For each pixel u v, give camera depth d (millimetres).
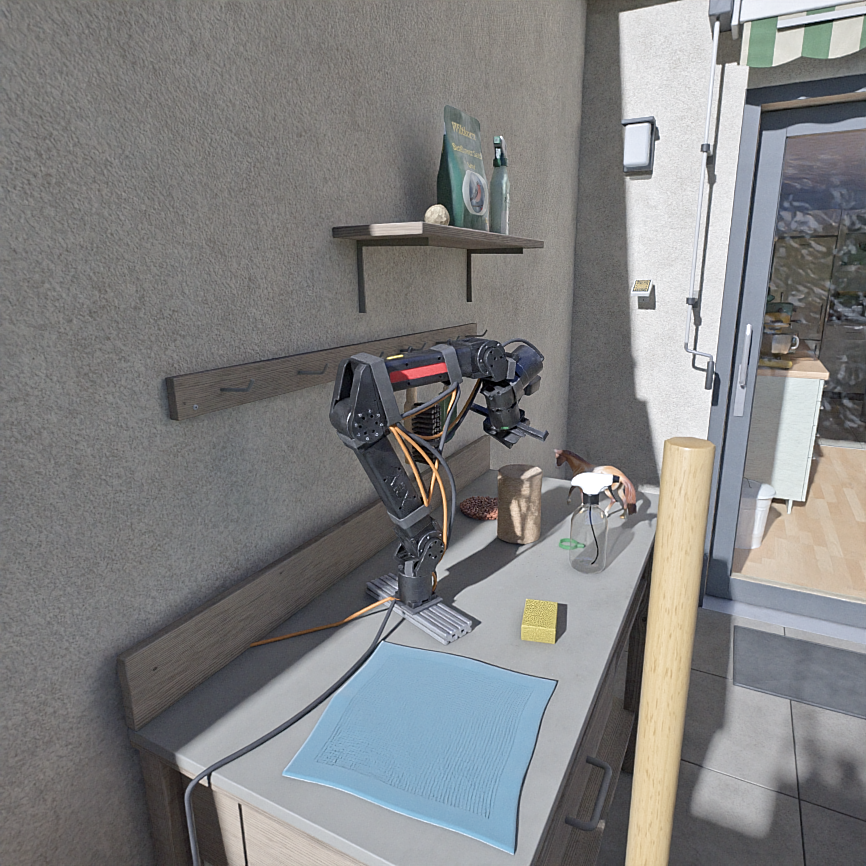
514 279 1946
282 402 1017
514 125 1804
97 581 749
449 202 1284
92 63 674
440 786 688
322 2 998
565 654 930
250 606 944
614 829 1601
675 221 2361
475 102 1551
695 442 146
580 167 2478
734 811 1652
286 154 962
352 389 873
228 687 862
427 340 1420
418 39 1275
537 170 2029
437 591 1119
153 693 795
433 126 1371
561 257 2391
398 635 983
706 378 2292
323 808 665
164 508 826
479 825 638
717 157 2246
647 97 2308
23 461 655
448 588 1130
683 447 142
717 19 2022
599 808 844
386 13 1162
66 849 750
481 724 783
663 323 2468
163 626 846
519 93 1811
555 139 2164
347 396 941
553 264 2306
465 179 1280
